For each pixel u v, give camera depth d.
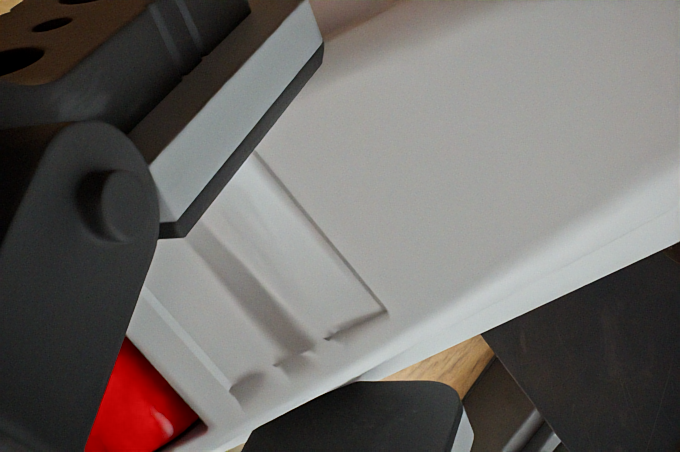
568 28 0.102
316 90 0.100
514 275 0.105
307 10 0.098
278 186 0.101
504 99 0.102
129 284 0.067
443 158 0.102
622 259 0.132
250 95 0.087
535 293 0.131
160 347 0.102
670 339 0.537
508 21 0.101
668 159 0.105
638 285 0.559
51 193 0.061
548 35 0.102
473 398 0.758
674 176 0.106
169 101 0.082
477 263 0.104
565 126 0.103
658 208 0.108
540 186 0.104
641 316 0.555
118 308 0.066
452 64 0.101
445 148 0.102
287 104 0.093
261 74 0.089
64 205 0.062
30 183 0.060
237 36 0.093
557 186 0.104
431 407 0.127
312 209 0.101
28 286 0.059
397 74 0.100
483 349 0.735
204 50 0.090
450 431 0.123
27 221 0.059
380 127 0.101
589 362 0.582
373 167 0.101
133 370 0.104
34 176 0.060
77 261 0.063
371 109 0.101
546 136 0.103
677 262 0.532
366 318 0.104
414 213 0.103
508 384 0.728
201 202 0.078
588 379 0.581
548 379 0.608
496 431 0.733
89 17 0.084
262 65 0.089
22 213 0.059
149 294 0.101
